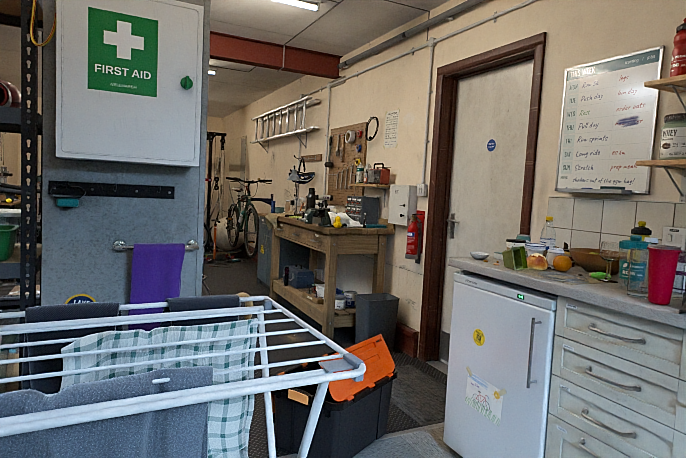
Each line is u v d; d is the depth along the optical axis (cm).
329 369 74.2
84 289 143.9
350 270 447.0
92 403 60.9
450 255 332.4
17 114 140.0
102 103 128.6
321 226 365.1
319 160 514.4
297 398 204.3
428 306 336.7
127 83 130.8
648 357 141.1
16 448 58.4
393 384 295.1
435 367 329.2
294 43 437.2
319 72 467.9
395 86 381.6
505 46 273.0
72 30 124.3
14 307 408.1
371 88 417.0
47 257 139.1
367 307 345.1
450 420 219.2
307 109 553.7
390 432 238.2
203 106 154.4
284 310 105.4
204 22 152.4
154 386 66.0
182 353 89.5
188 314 104.0
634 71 206.3
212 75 589.1
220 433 93.4
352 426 209.0
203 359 90.3
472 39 300.7
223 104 806.0
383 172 373.1
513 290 186.4
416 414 257.3
